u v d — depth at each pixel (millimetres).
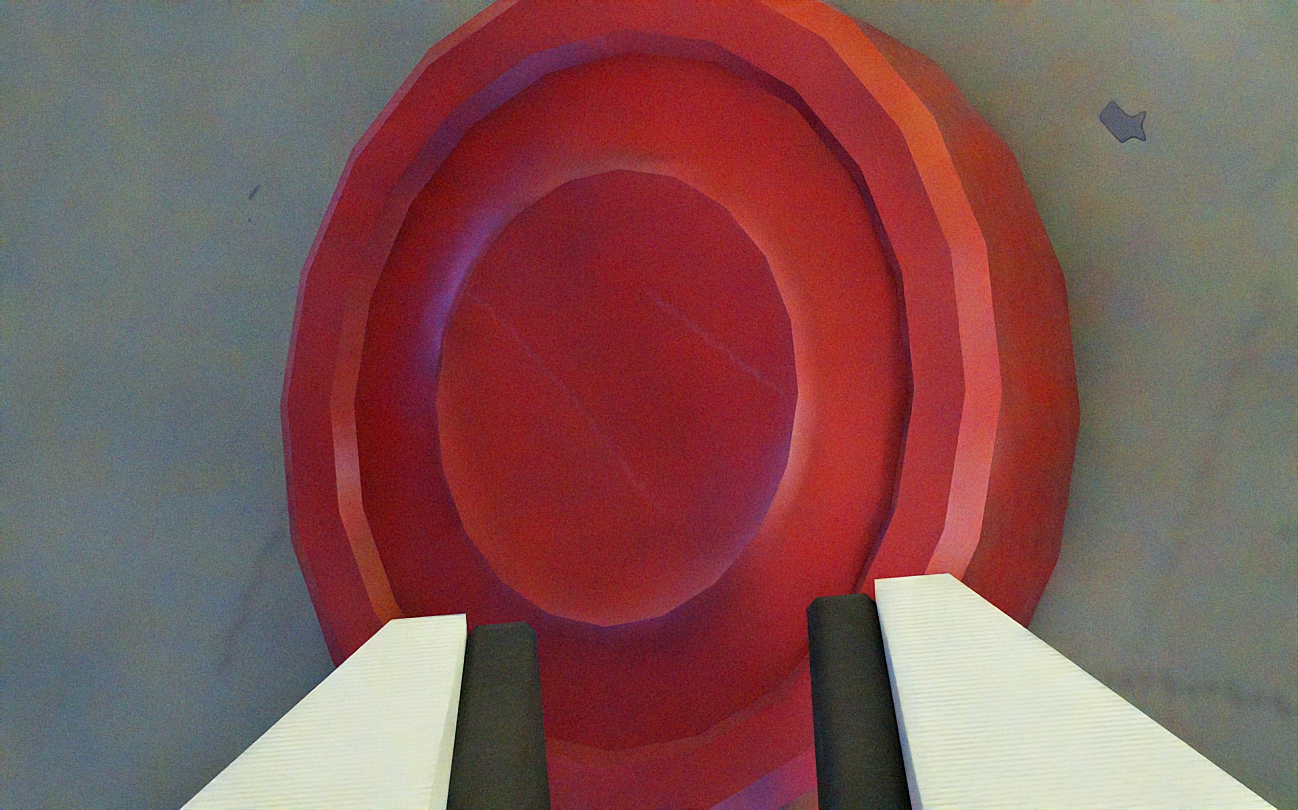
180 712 158
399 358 143
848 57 135
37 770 161
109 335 162
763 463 136
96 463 161
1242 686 137
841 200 135
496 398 141
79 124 163
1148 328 140
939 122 135
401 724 95
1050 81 142
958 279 132
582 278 140
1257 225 138
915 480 132
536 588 139
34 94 165
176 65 161
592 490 139
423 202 144
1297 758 136
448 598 141
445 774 94
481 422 141
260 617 157
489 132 142
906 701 93
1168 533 139
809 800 136
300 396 144
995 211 136
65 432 162
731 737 135
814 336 135
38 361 163
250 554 157
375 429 144
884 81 135
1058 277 139
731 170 138
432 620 104
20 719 162
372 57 157
